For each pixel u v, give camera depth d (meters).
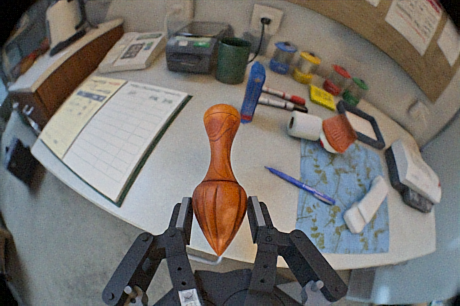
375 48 0.312
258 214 0.120
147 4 0.341
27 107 0.240
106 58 0.350
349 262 0.206
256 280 0.068
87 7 0.268
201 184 0.134
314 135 0.286
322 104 0.384
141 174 0.236
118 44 0.370
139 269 0.073
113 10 0.332
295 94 0.395
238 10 0.363
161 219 0.210
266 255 0.082
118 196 0.204
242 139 0.295
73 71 0.299
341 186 0.277
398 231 0.241
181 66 0.360
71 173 0.208
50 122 0.236
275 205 0.244
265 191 0.253
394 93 0.403
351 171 0.299
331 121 0.266
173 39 0.317
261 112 0.337
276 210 0.241
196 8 0.368
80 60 0.306
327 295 0.061
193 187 0.240
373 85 0.429
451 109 0.235
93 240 0.688
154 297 0.620
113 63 0.342
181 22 0.418
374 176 0.305
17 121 0.876
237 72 0.343
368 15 0.224
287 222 0.233
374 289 0.516
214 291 0.066
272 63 0.422
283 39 0.421
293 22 0.359
